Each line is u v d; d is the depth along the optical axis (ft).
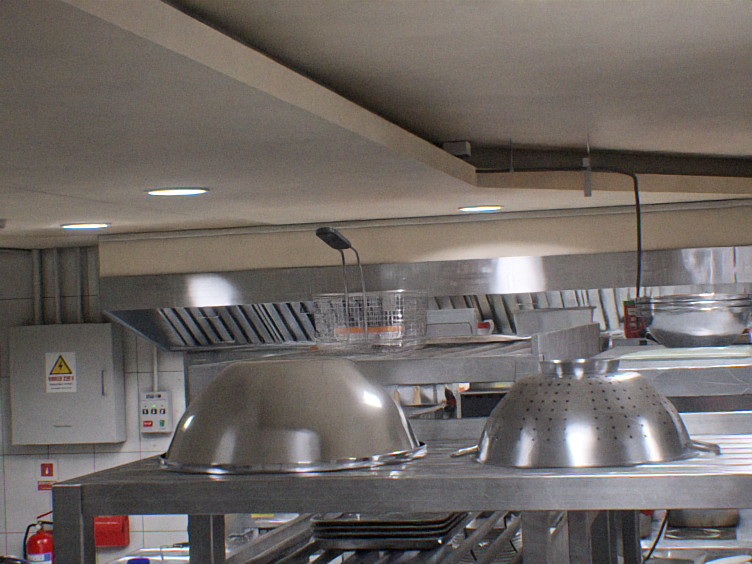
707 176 18.745
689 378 7.286
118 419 24.814
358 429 6.255
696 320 8.896
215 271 21.745
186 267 21.846
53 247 25.174
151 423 24.806
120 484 6.016
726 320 8.915
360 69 11.157
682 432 6.121
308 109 9.692
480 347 9.250
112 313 22.336
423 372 7.581
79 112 9.303
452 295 20.928
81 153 11.532
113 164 12.423
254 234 21.620
